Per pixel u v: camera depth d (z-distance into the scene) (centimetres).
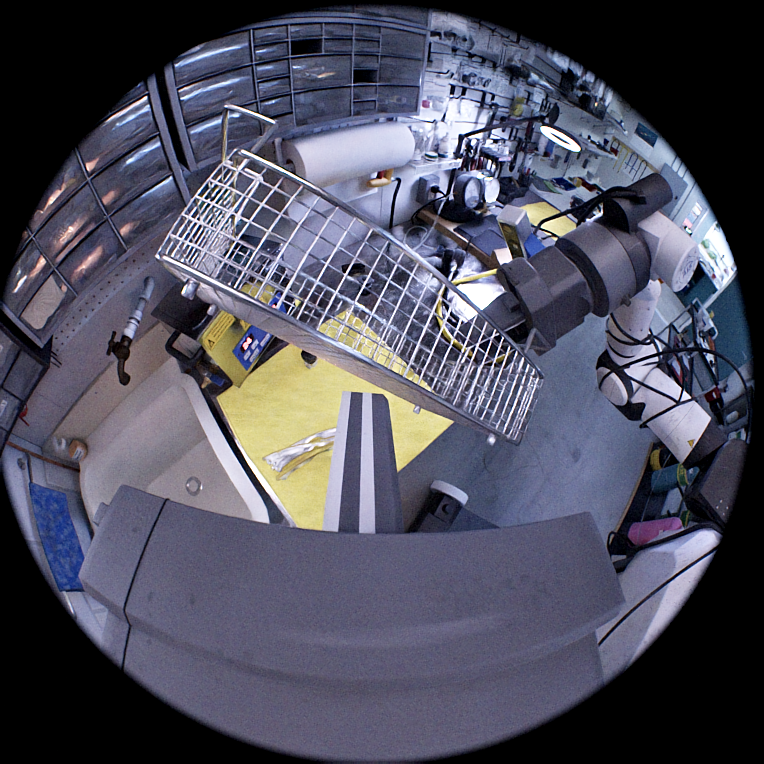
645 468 139.8
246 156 6.9
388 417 8.6
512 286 20.9
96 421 56.4
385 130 41.5
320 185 45.1
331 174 42.8
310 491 55.2
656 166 106.8
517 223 21.2
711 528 9.7
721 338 128.5
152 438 69.9
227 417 60.7
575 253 18.5
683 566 10.5
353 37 17.6
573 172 153.8
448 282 11.5
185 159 24.6
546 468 146.2
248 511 82.3
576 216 111.1
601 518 130.6
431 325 73.7
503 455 149.5
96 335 44.0
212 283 7.6
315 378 65.8
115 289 40.6
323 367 67.0
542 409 162.2
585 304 19.3
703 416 18.3
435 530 115.0
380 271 81.3
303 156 36.6
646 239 14.0
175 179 25.6
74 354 40.4
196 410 62.1
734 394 125.3
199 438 88.9
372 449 7.0
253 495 55.0
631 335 26.4
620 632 12.9
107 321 44.9
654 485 115.8
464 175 69.6
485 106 58.9
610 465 146.0
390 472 6.3
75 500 45.7
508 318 21.6
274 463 53.8
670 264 12.7
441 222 92.0
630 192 11.6
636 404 29.6
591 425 158.4
